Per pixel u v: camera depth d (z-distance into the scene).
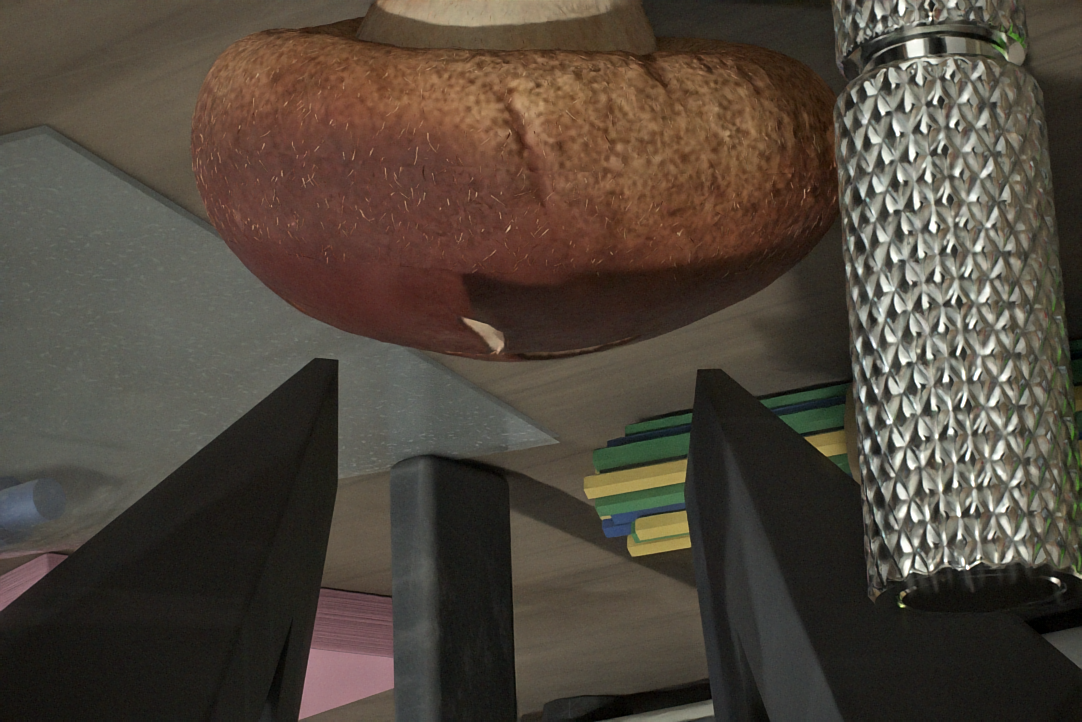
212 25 0.238
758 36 0.244
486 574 0.365
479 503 0.368
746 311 0.316
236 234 0.200
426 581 0.357
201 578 0.145
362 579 0.433
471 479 0.367
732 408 0.168
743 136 0.191
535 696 0.529
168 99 0.253
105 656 0.137
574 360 0.331
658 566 0.432
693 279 0.194
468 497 0.366
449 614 0.358
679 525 0.342
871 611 0.145
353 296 0.196
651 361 0.333
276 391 0.167
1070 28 0.245
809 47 0.247
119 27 0.238
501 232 0.187
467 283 0.191
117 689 0.135
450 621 0.357
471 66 0.187
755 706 0.159
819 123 0.199
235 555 0.148
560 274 0.190
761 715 0.159
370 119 0.188
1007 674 0.140
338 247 0.192
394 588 0.360
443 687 0.353
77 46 0.241
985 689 0.138
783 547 0.151
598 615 0.463
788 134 0.194
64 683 0.135
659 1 0.237
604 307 0.195
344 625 0.437
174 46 0.242
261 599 0.147
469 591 0.362
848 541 0.152
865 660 0.140
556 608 0.457
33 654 0.137
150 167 0.268
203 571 0.146
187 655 0.138
